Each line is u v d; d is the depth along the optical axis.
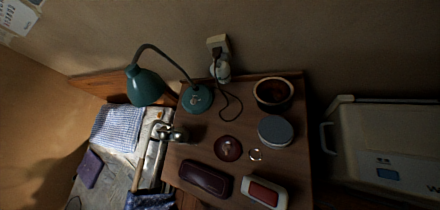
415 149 0.295
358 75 0.427
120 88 0.957
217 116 0.532
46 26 0.623
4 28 0.744
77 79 1.068
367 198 0.572
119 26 0.502
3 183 0.978
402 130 0.313
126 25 0.488
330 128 0.446
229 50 0.440
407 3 0.252
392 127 0.321
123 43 0.590
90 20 0.512
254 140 0.438
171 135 0.485
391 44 0.322
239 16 0.354
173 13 0.396
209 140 0.514
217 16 0.370
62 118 1.251
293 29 0.349
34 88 1.105
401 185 0.291
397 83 0.417
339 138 0.384
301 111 0.402
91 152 1.212
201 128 0.549
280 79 0.372
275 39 0.388
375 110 0.344
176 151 0.570
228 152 0.461
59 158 1.233
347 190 0.606
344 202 0.652
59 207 1.233
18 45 0.911
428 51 0.316
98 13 0.470
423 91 0.419
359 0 0.266
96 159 1.123
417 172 0.287
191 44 0.491
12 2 0.528
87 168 1.130
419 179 0.283
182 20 0.409
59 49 0.806
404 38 0.304
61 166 1.245
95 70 0.965
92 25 0.535
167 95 0.863
